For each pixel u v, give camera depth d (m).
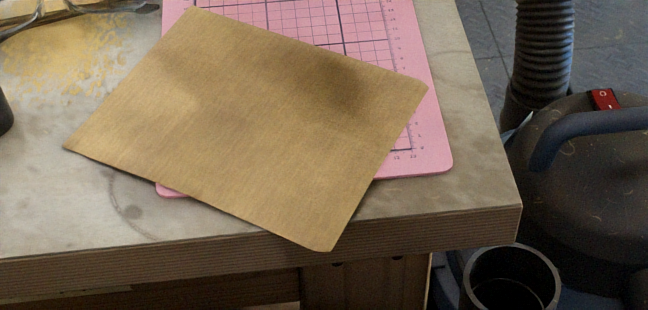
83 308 0.594
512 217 0.512
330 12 0.618
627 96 0.909
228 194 0.510
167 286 0.586
